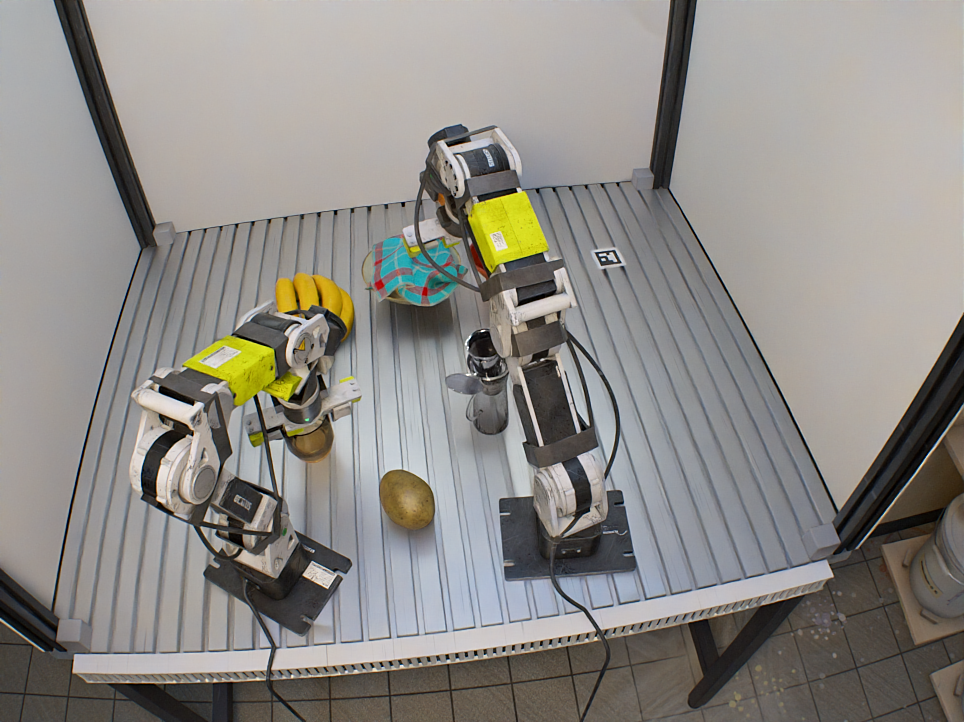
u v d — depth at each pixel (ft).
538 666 5.555
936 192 2.213
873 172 2.591
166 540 3.186
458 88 4.360
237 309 4.264
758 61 3.376
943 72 2.025
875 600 5.751
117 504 3.273
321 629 2.862
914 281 2.434
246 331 2.488
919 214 2.338
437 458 3.470
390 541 3.159
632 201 4.920
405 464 3.495
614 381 3.787
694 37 4.109
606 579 3.010
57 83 3.392
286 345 2.487
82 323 3.675
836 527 2.982
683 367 3.898
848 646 5.478
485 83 4.361
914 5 2.079
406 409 3.682
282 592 2.889
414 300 3.895
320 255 4.565
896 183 2.449
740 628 5.693
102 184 4.058
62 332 3.416
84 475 3.388
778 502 3.239
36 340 3.118
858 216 2.759
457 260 4.172
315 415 2.987
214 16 3.710
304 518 3.241
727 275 4.240
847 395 3.031
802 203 3.218
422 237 3.125
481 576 3.036
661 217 4.789
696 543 3.113
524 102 4.503
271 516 2.648
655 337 4.005
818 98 2.893
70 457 3.344
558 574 3.002
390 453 3.494
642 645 5.646
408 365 3.892
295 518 3.241
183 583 3.014
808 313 3.315
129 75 3.858
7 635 5.526
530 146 4.764
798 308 3.411
